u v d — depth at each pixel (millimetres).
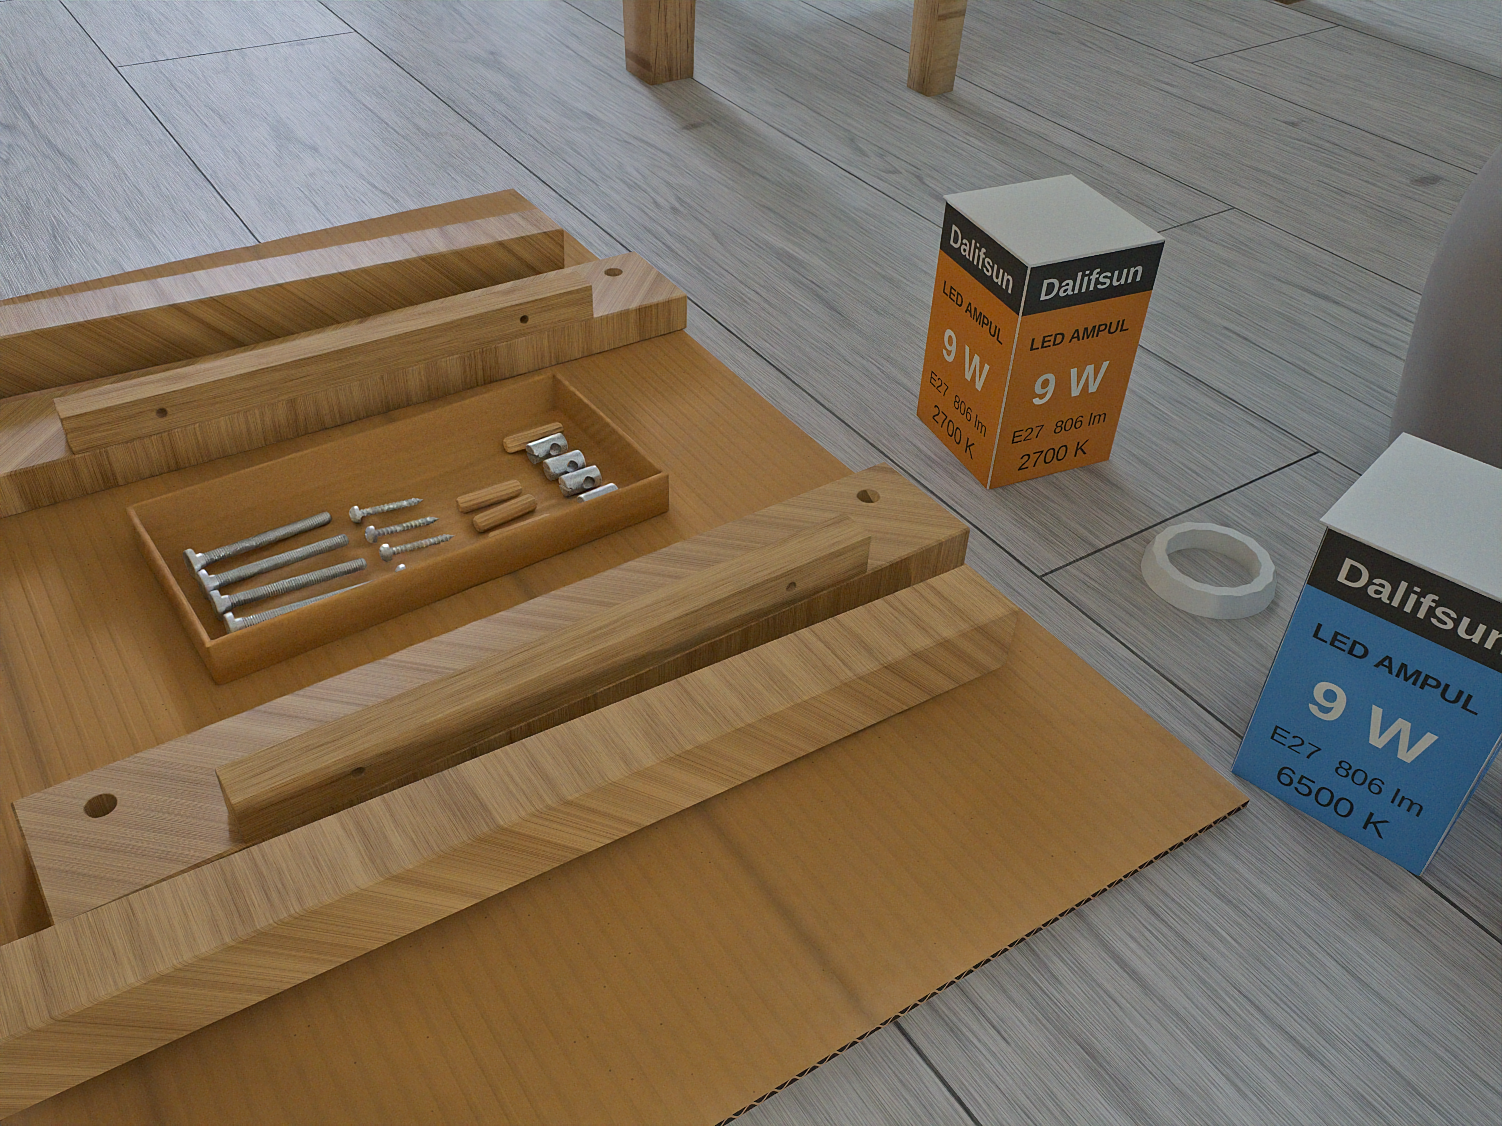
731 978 426
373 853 407
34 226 827
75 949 375
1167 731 517
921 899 451
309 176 898
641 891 452
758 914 445
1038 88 1070
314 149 933
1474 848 484
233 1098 391
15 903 441
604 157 940
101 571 570
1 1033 355
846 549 534
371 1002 417
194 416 617
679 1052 406
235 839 436
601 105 1015
